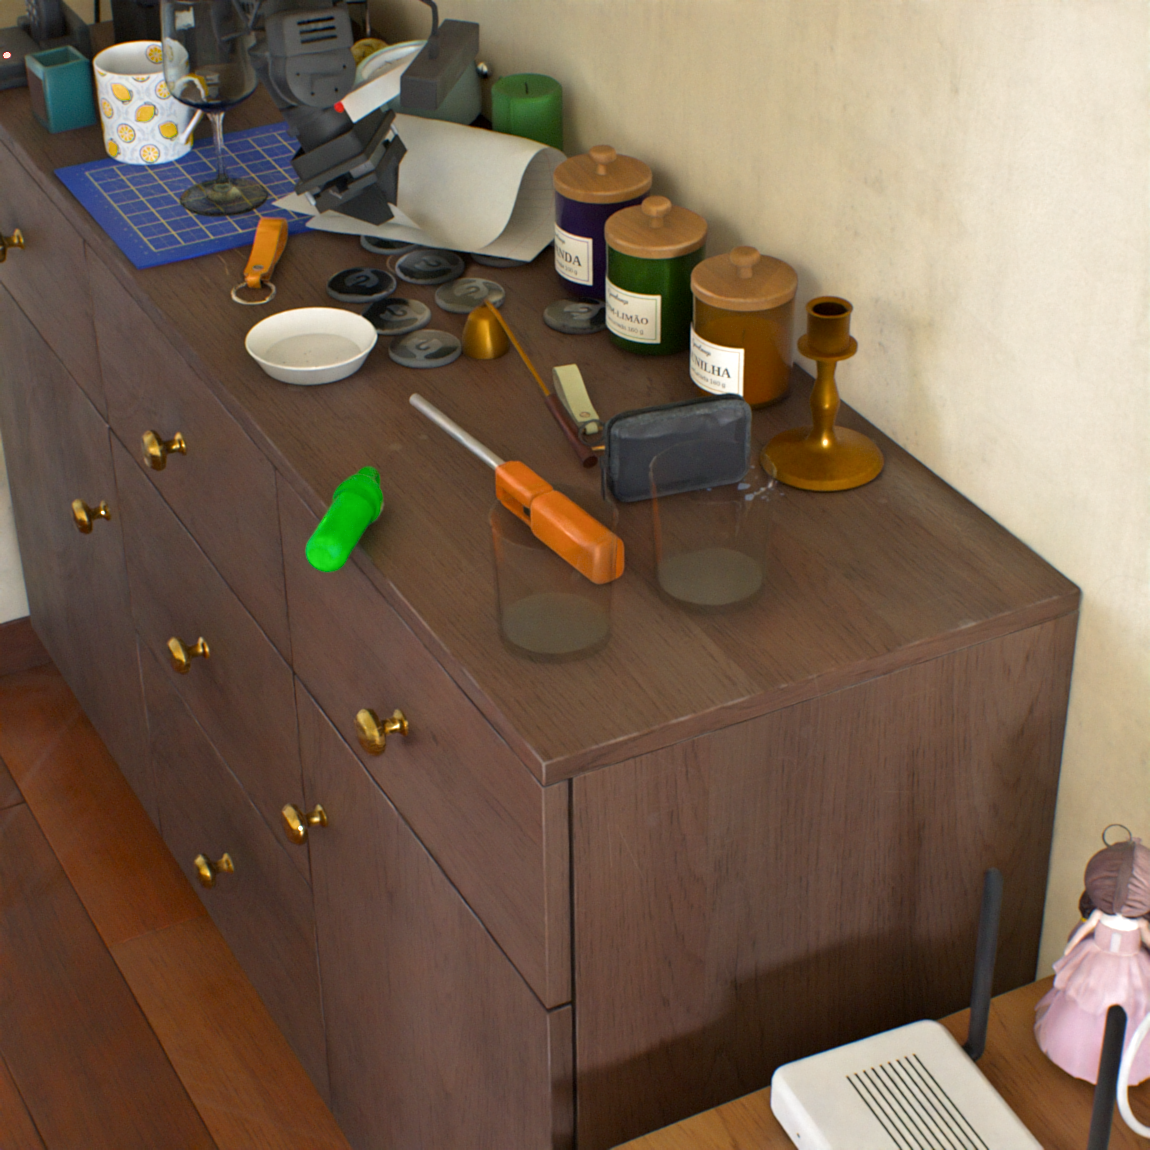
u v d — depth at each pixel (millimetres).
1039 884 1797
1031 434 1668
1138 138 1486
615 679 1583
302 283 2048
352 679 1811
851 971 1746
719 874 1633
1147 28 1452
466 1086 1828
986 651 1647
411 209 2140
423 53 1997
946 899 1756
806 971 1723
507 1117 1760
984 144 1627
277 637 1957
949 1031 1673
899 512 1742
